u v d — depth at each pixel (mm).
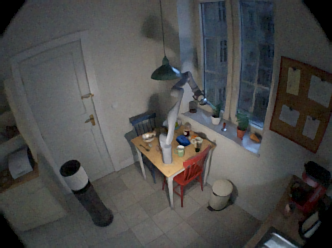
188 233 1619
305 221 641
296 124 970
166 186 2280
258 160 1419
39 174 1426
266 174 1372
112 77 1991
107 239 1563
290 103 968
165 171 1565
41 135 1649
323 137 779
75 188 1331
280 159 1193
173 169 1579
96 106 1988
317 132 814
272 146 1239
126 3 1644
